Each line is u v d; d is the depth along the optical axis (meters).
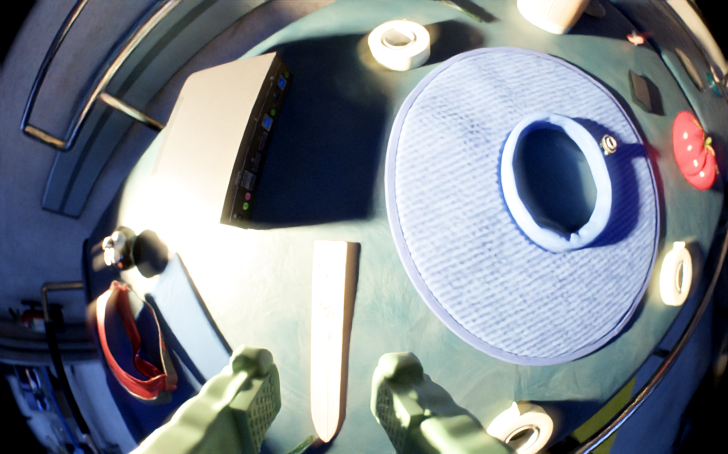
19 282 0.265
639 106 0.152
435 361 0.174
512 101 0.186
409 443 0.062
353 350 0.190
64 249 0.446
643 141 0.150
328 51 0.245
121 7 0.169
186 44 0.314
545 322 0.153
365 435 0.173
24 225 0.236
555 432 0.131
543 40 0.194
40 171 0.230
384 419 0.081
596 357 0.138
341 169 0.217
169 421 0.216
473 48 0.210
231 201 0.198
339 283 0.197
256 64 0.210
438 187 0.190
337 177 0.216
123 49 0.187
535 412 0.130
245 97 0.204
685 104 0.121
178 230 0.252
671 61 0.127
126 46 0.186
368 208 0.206
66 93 0.194
